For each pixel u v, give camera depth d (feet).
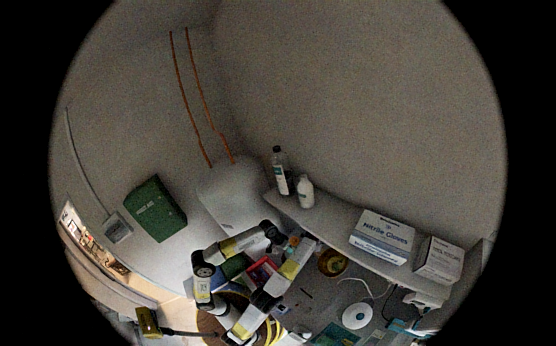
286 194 2.047
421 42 0.245
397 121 0.779
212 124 2.955
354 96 0.995
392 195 1.081
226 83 2.783
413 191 0.846
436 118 0.459
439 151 0.517
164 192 2.407
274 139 2.408
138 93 1.598
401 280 0.546
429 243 0.535
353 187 1.513
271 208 2.955
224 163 2.723
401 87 0.611
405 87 0.582
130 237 1.855
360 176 1.360
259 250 3.061
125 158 1.738
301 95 1.464
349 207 1.593
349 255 1.058
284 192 2.033
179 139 2.651
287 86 1.543
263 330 1.160
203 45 2.187
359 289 1.497
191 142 2.874
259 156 3.306
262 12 1.002
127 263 1.569
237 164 2.526
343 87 1.028
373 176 1.214
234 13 1.257
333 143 1.470
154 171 2.359
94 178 1.007
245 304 1.729
